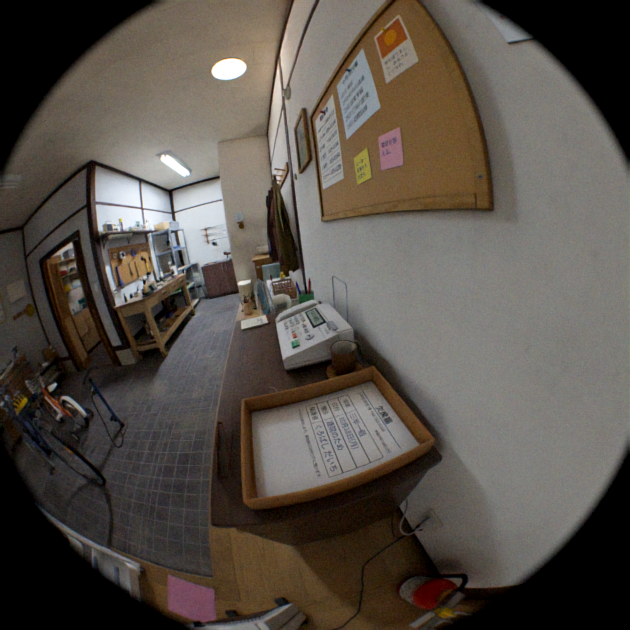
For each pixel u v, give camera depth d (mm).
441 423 319
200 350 2383
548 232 105
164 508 586
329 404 420
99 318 1731
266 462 294
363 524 432
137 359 2153
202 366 2053
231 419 403
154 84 619
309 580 262
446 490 278
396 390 491
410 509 423
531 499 79
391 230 392
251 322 877
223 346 2443
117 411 1260
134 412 1304
